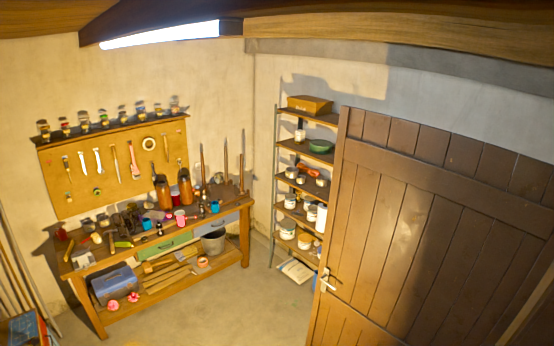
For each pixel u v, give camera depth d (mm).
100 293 2190
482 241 965
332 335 1819
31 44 1544
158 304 2602
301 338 2348
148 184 2560
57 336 2082
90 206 2236
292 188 3031
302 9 377
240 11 427
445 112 1692
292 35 1370
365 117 1227
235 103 2955
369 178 1299
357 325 1589
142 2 706
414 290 1257
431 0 226
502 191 858
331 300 1706
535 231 790
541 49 650
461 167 970
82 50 1813
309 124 2610
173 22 597
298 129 2700
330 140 2481
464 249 1029
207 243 2872
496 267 937
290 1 347
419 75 1750
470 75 1403
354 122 1277
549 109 1214
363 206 1367
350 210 1434
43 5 707
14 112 1617
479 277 999
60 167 1962
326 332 1860
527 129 1333
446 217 1062
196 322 2453
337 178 1422
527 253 835
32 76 1627
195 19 531
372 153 1234
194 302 2665
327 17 1191
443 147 1004
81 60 1836
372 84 2032
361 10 339
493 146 861
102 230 2236
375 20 1035
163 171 2623
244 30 1621
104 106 2087
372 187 1299
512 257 881
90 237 2134
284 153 2974
